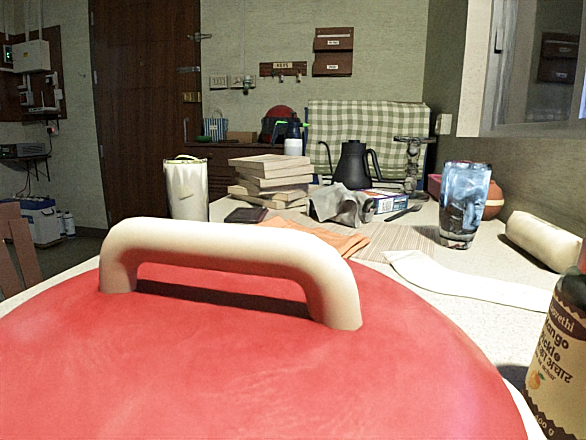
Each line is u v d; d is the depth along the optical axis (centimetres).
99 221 267.8
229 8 200.0
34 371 7.6
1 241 60.8
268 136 187.1
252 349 8.8
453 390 8.0
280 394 7.4
